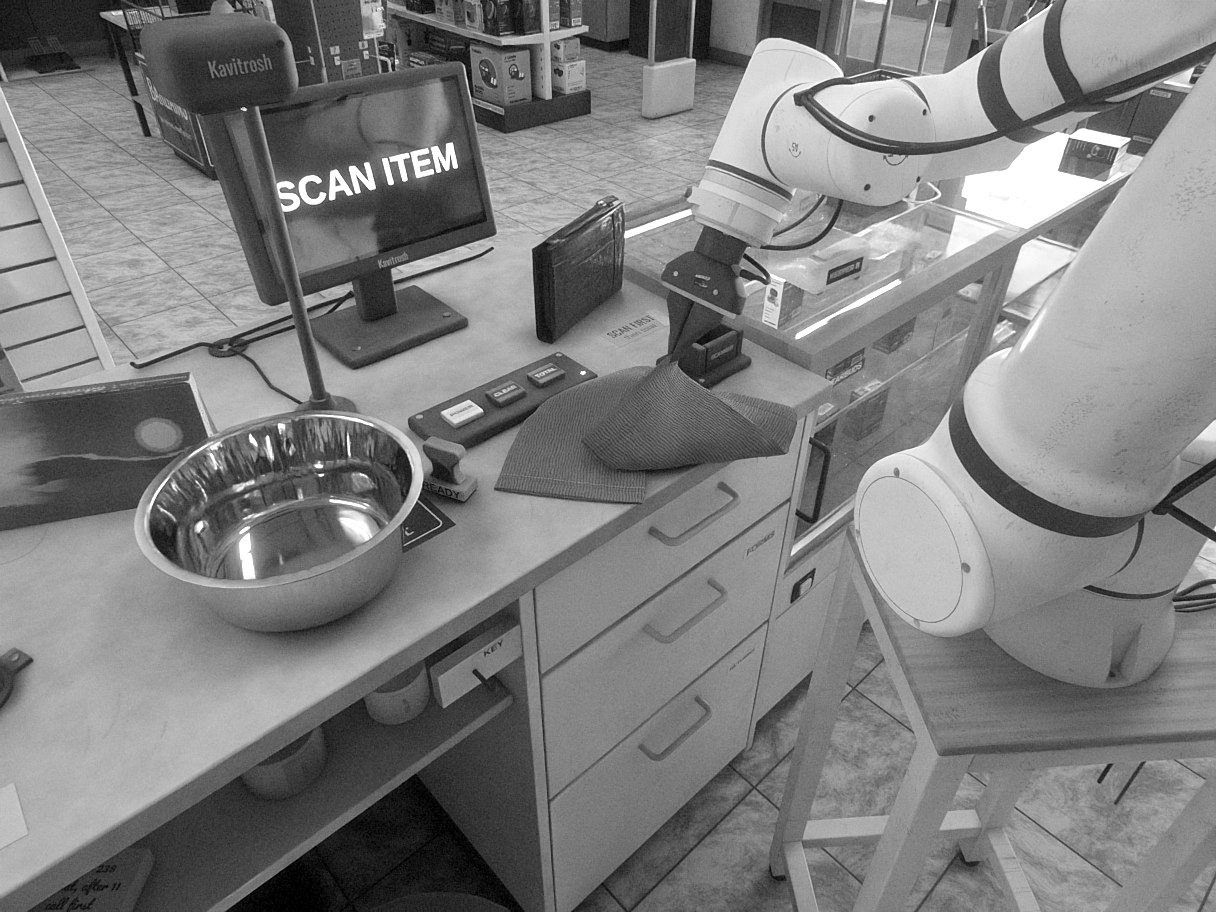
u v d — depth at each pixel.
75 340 2.263
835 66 0.843
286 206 0.954
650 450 0.900
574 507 0.870
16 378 1.975
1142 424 0.525
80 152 4.396
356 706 0.950
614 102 5.421
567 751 1.064
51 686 0.680
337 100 0.961
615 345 1.139
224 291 3.189
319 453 0.845
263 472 0.832
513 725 1.013
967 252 1.395
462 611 0.755
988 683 0.824
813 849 1.514
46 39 5.842
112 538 0.818
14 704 0.666
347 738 0.917
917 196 2.164
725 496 1.053
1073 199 1.567
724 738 1.458
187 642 0.719
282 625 0.712
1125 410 0.522
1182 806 1.599
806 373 1.093
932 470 0.656
